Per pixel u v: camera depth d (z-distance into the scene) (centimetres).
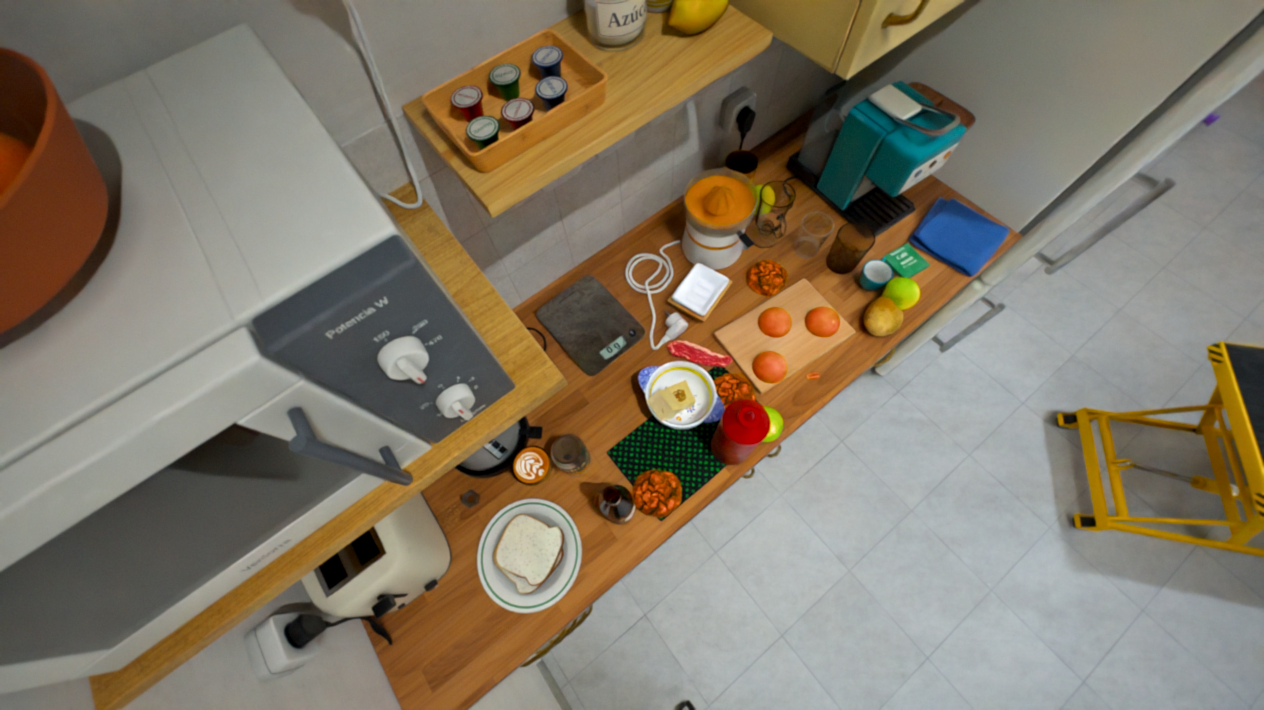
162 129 36.7
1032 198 105.5
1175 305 196.6
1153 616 154.0
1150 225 212.7
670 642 160.0
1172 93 81.6
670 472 93.9
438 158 68.5
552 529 88.1
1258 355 122.3
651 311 109.3
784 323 101.0
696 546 171.5
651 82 58.6
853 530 170.2
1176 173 223.1
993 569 162.4
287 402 32.3
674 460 94.8
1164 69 78.1
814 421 187.0
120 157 35.7
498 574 87.7
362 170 62.8
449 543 91.7
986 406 184.9
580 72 58.2
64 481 26.1
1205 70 75.4
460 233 81.5
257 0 45.0
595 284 111.2
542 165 54.2
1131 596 156.6
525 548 87.0
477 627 85.5
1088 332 194.4
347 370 33.7
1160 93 80.1
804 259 112.3
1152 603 155.4
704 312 102.8
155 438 27.8
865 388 191.1
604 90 55.3
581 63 57.0
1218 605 154.0
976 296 131.8
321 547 48.4
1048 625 154.9
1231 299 196.0
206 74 39.1
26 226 25.2
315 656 72.6
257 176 33.9
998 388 187.5
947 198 116.6
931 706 148.4
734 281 111.1
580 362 103.3
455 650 84.3
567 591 86.9
